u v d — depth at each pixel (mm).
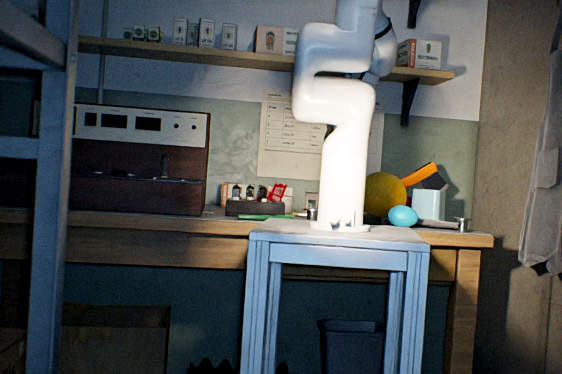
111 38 1908
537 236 1653
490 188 2169
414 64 2097
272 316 1521
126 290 2136
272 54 1986
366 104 1324
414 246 1196
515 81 2034
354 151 1326
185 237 1611
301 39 1301
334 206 1329
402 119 2243
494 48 2211
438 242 1677
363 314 2271
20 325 2012
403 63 2133
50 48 662
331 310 2252
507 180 2044
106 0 2066
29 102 2064
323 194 1345
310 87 1313
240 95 2171
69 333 1737
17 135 2062
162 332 1785
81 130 1881
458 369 1732
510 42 2088
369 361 1908
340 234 1260
